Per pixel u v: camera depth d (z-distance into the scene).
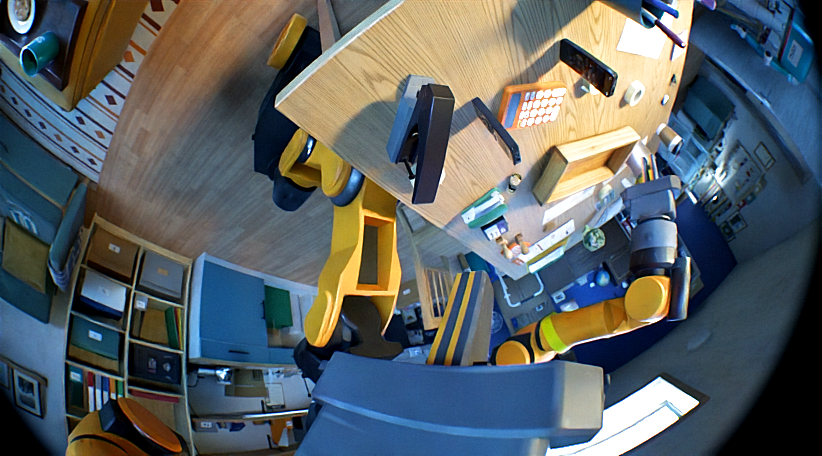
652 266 0.244
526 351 0.354
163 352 1.122
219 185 1.321
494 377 0.060
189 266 1.715
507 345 0.388
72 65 0.340
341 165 0.583
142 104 0.871
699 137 1.897
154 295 1.432
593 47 0.322
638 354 2.120
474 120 0.379
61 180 0.761
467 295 0.115
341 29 0.932
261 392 1.542
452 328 0.099
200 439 0.976
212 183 1.298
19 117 0.519
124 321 1.098
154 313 1.434
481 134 0.403
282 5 0.810
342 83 0.292
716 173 1.864
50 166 0.708
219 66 0.894
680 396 0.653
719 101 1.398
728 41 0.826
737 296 0.910
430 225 1.323
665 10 0.138
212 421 1.047
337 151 0.361
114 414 0.070
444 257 1.538
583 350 2.763
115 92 0.774
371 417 0.065
